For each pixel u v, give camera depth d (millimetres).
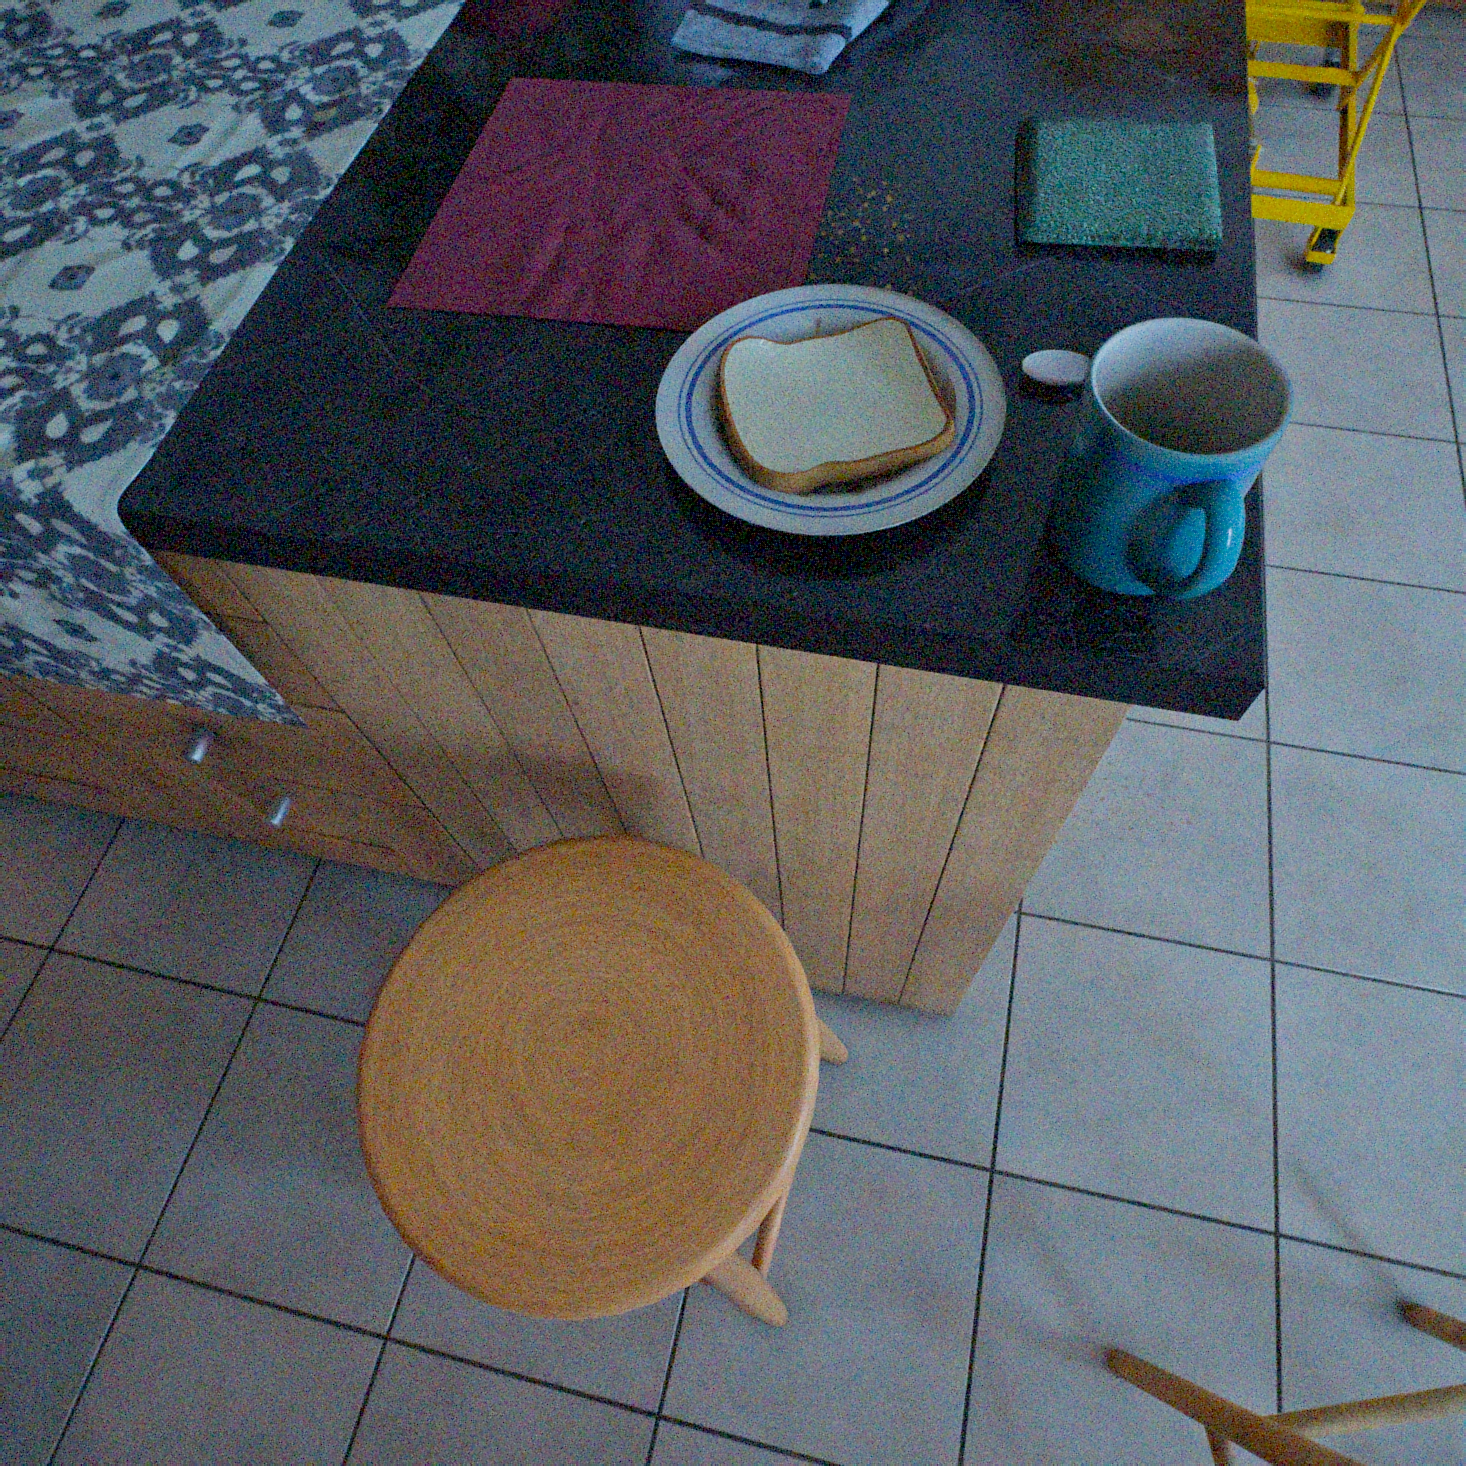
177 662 681
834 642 487
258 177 666
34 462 544
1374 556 1569
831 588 476
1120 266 577
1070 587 469
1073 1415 1053
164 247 635
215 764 1008
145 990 1334
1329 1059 1211
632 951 676
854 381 517
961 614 465
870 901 927
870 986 1210
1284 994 1252
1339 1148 1163
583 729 728
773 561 486
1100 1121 1192
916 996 1204
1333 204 1777
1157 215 582
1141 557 435
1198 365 429
